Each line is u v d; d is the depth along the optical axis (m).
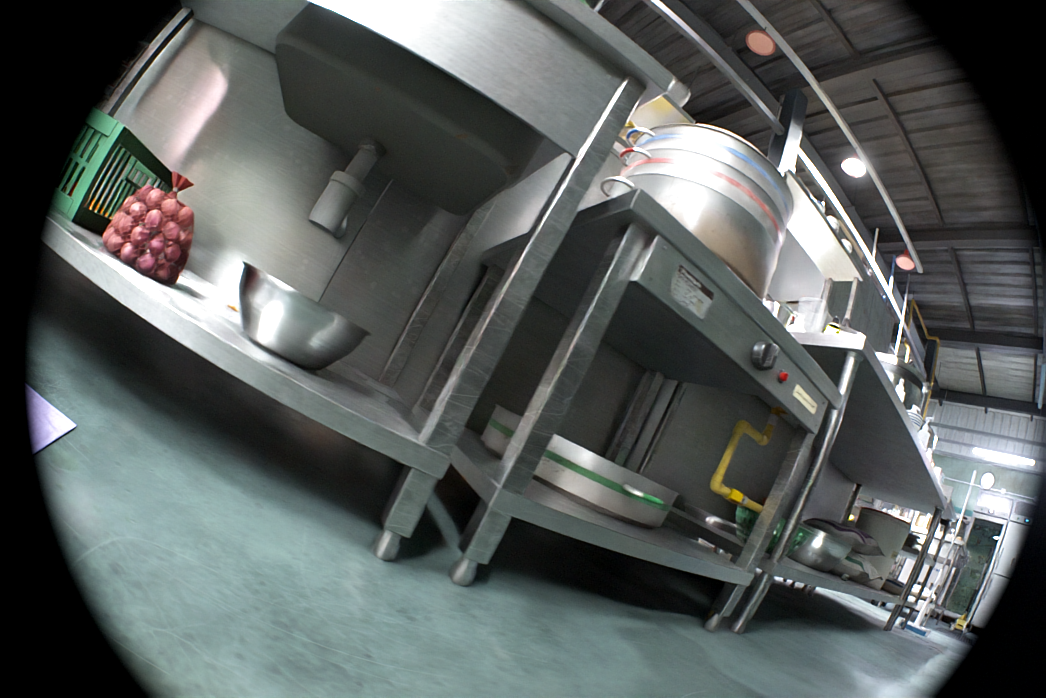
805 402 0.844
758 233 0.909
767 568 0.923
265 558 0.376
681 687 0.513
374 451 1.125
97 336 0.527
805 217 1.661
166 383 0.611
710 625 0.854
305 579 0.388
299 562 0.413
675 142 0.955
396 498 0.548
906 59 1.712
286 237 1.041
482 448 0.959
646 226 0.648
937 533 2.783
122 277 0.366
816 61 2.457
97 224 0.455
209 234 0.943
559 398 0.626
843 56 2.263
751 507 0.935
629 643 0.631
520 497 0.612
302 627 0.309
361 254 1.133
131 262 0.425
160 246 0.452
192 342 0.419
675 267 0.663
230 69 0.881
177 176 0.477
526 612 0.604
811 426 0.865
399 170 0.875
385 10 0.471
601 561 1.156
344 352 0.628
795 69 2.666
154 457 0.387
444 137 0.663
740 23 2.563
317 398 0.492
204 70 0.842
